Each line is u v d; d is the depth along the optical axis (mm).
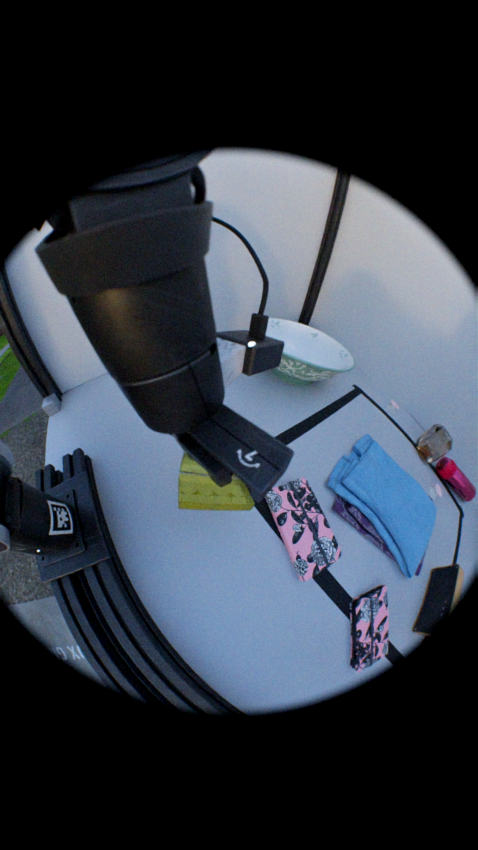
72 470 204
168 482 252
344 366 375
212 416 95
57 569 109
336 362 420
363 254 318
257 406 372
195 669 90
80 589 120
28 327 179
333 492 266
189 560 189
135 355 51
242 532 220
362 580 170
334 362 427
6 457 77
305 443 325
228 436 86
